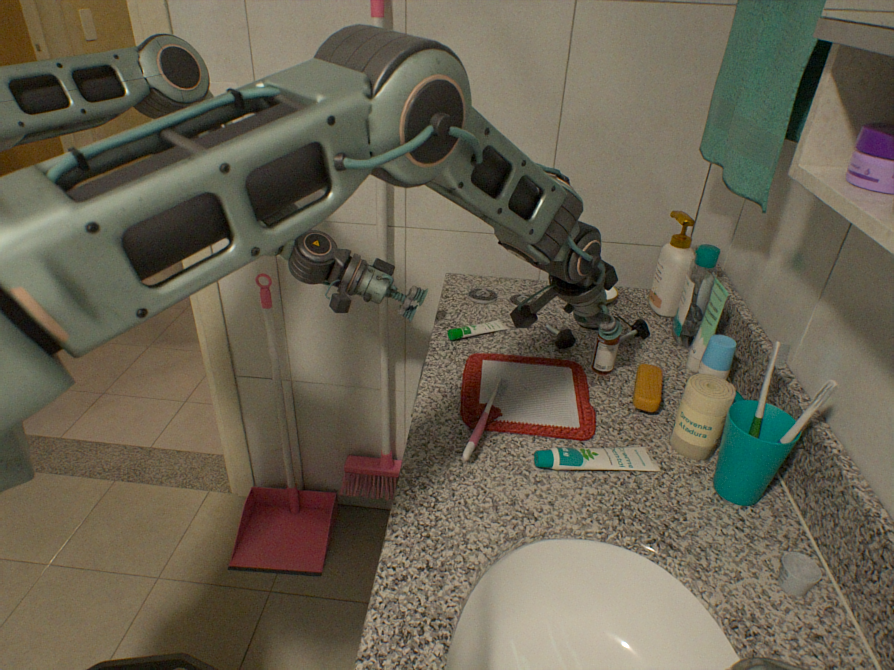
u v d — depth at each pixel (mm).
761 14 774
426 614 572
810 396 731
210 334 1471
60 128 755
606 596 704
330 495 1706
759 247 905
